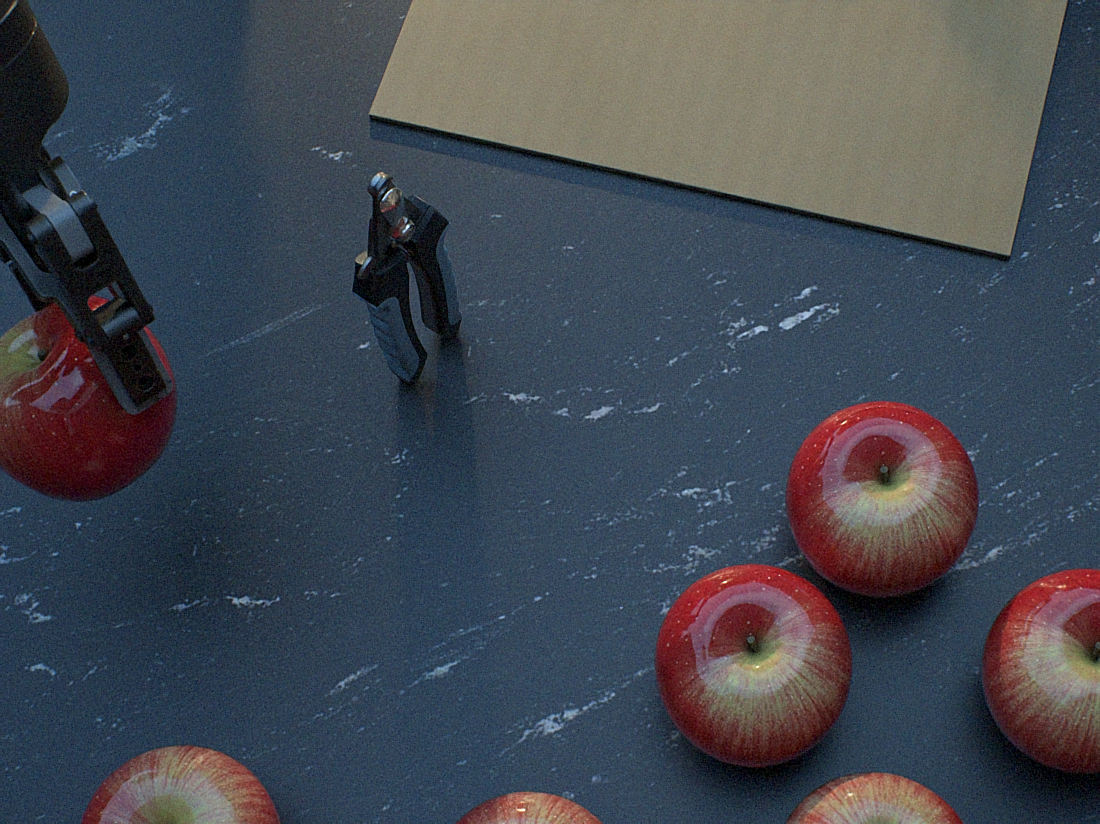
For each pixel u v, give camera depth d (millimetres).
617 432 895
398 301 834
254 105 983
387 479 892
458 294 930
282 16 1005
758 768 826
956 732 826
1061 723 761
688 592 794
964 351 901
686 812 820
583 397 903
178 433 909
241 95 986
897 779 761
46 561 886
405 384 912
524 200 950
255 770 839
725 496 878
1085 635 772
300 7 1007
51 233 681
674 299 922
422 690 849
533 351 915
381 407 908
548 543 874
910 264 921
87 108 989
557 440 895
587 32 984
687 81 967
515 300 927
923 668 839
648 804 822
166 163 972
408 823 825
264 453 902
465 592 867
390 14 1001
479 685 849
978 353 900
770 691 767
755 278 923
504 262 936
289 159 968
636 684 844
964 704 831
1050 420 883
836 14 978
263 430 907
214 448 905
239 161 970
